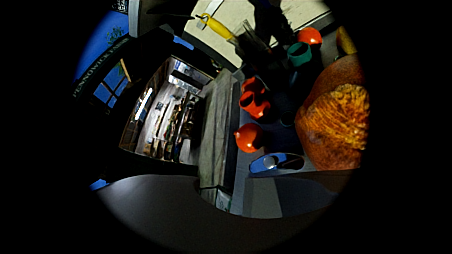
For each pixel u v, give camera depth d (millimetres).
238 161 251
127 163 1062
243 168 225
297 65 116
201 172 1842
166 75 4654
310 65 100
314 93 76
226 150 1501
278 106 211
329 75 53
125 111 1316
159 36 1856
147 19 97
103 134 899
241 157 249
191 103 5777
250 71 342
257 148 179
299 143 135
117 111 1234
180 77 4046
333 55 87
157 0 74
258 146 177
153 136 3750
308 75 118
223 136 1721
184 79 4171
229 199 666
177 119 2729
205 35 235
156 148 3418
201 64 3235
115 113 1192
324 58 111
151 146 3511
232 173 1173
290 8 99
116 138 1065
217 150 1699
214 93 2987
